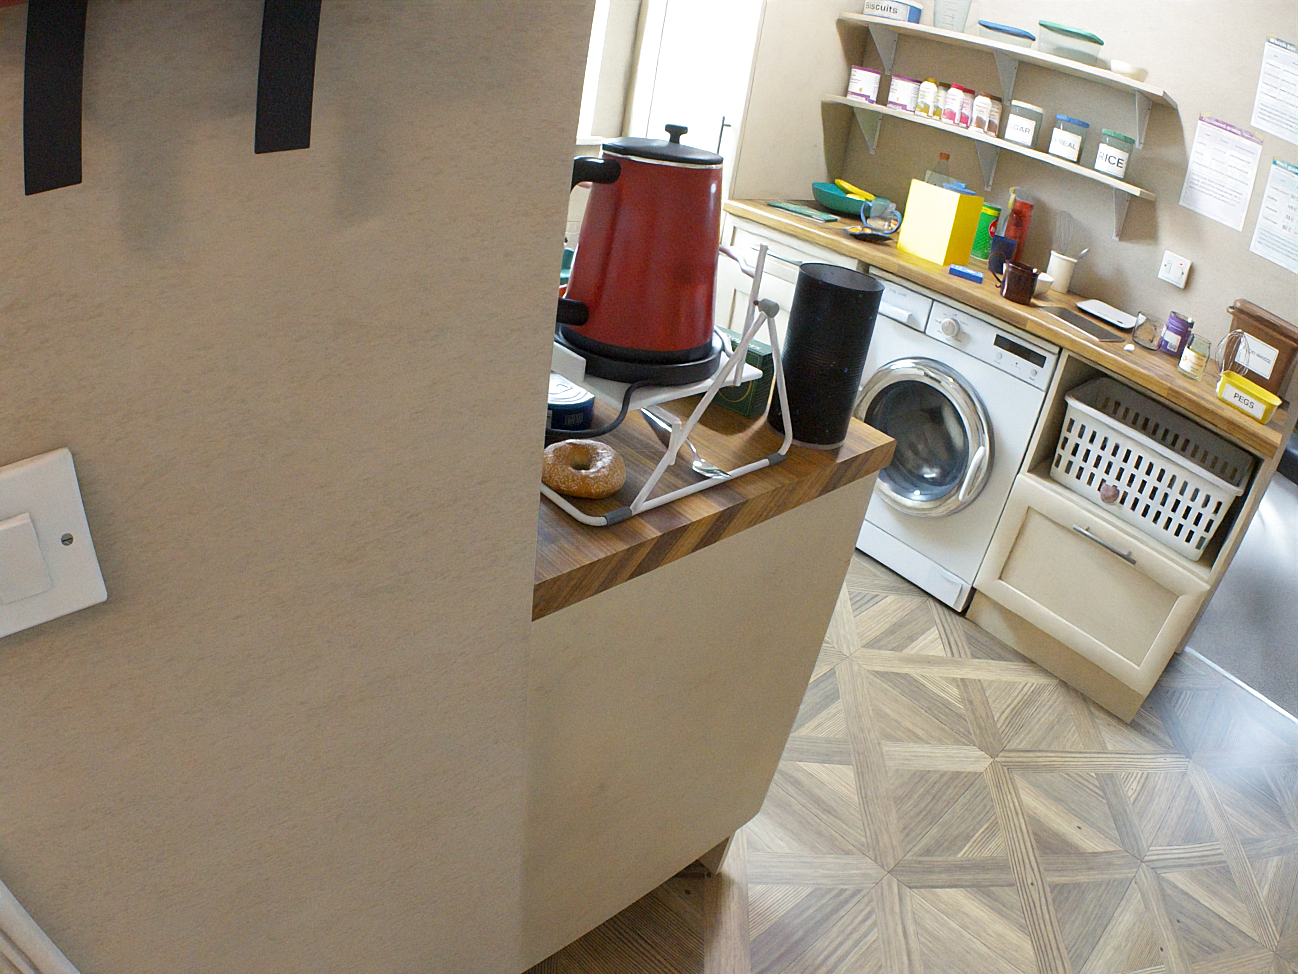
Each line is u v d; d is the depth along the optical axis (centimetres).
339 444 41.0
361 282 37.4
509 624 58.0
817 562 101.8
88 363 28.7
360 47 30.7
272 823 49.7
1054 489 188.5
